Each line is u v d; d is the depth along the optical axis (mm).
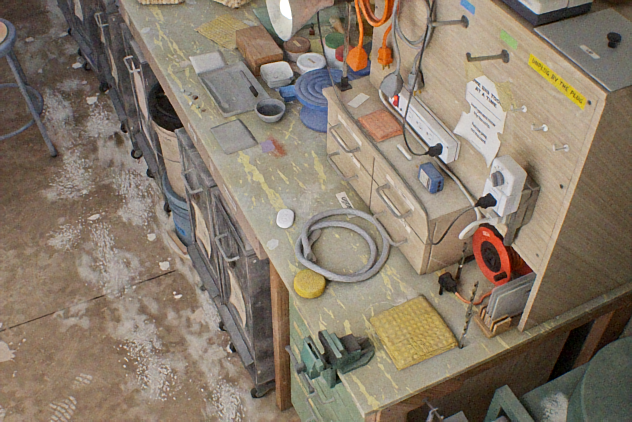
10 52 3229
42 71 3822
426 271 1697
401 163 1670
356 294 1660
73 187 3209
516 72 1321
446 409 1827
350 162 1857
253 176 1927
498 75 1374
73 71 3820
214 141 2023
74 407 2460
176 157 2523
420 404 1570
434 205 1578
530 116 1324
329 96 1841
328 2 1641
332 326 1599
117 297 2791
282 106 2085
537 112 1302
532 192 1360
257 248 1854
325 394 1977
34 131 3476
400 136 1736
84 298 2785
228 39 2374
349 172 1884
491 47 1365
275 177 1925
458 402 1832
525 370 1899
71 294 2798
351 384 1498
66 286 2825
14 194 3176
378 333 1585
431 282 1685
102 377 2545
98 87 3721
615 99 1143
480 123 1479
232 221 2011
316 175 1931
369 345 1551
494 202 1349
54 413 2442
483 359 1542
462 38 1443
